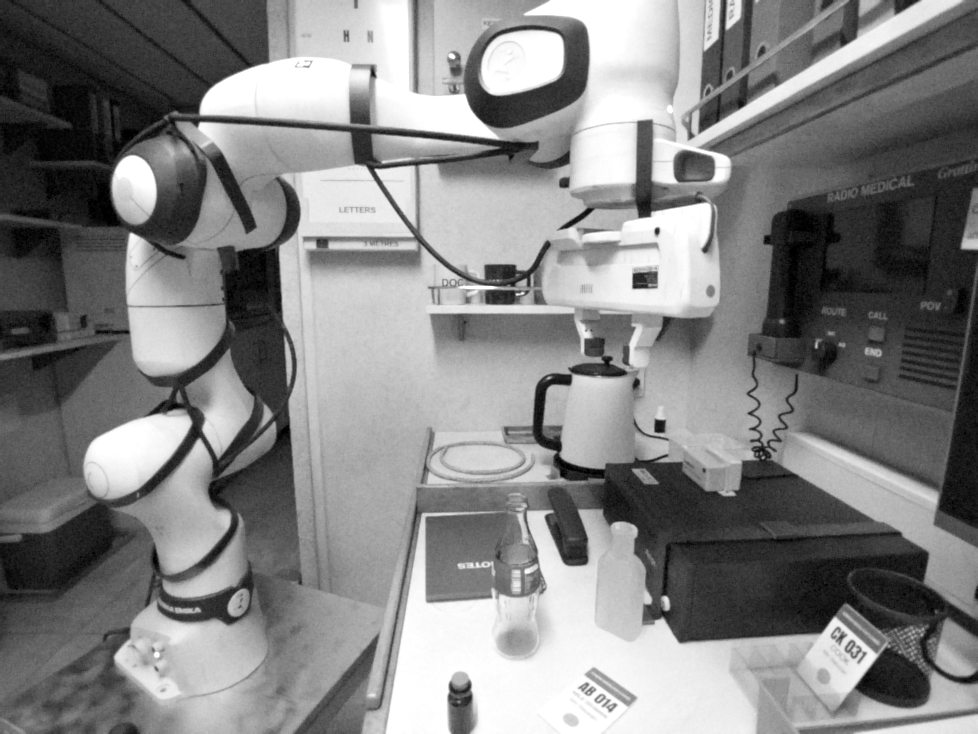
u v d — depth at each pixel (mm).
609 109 382
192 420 611
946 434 601
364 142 497
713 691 470
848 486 703
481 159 1182
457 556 687
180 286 587
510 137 437
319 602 858
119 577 1855
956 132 567
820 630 541
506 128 420
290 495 2613
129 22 1854
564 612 588
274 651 740
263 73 479
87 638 1525
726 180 372
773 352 713
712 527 595
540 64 381
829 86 448
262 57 2152
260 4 1725
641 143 375
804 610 534
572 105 394
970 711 423
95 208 2288
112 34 1907
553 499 767
